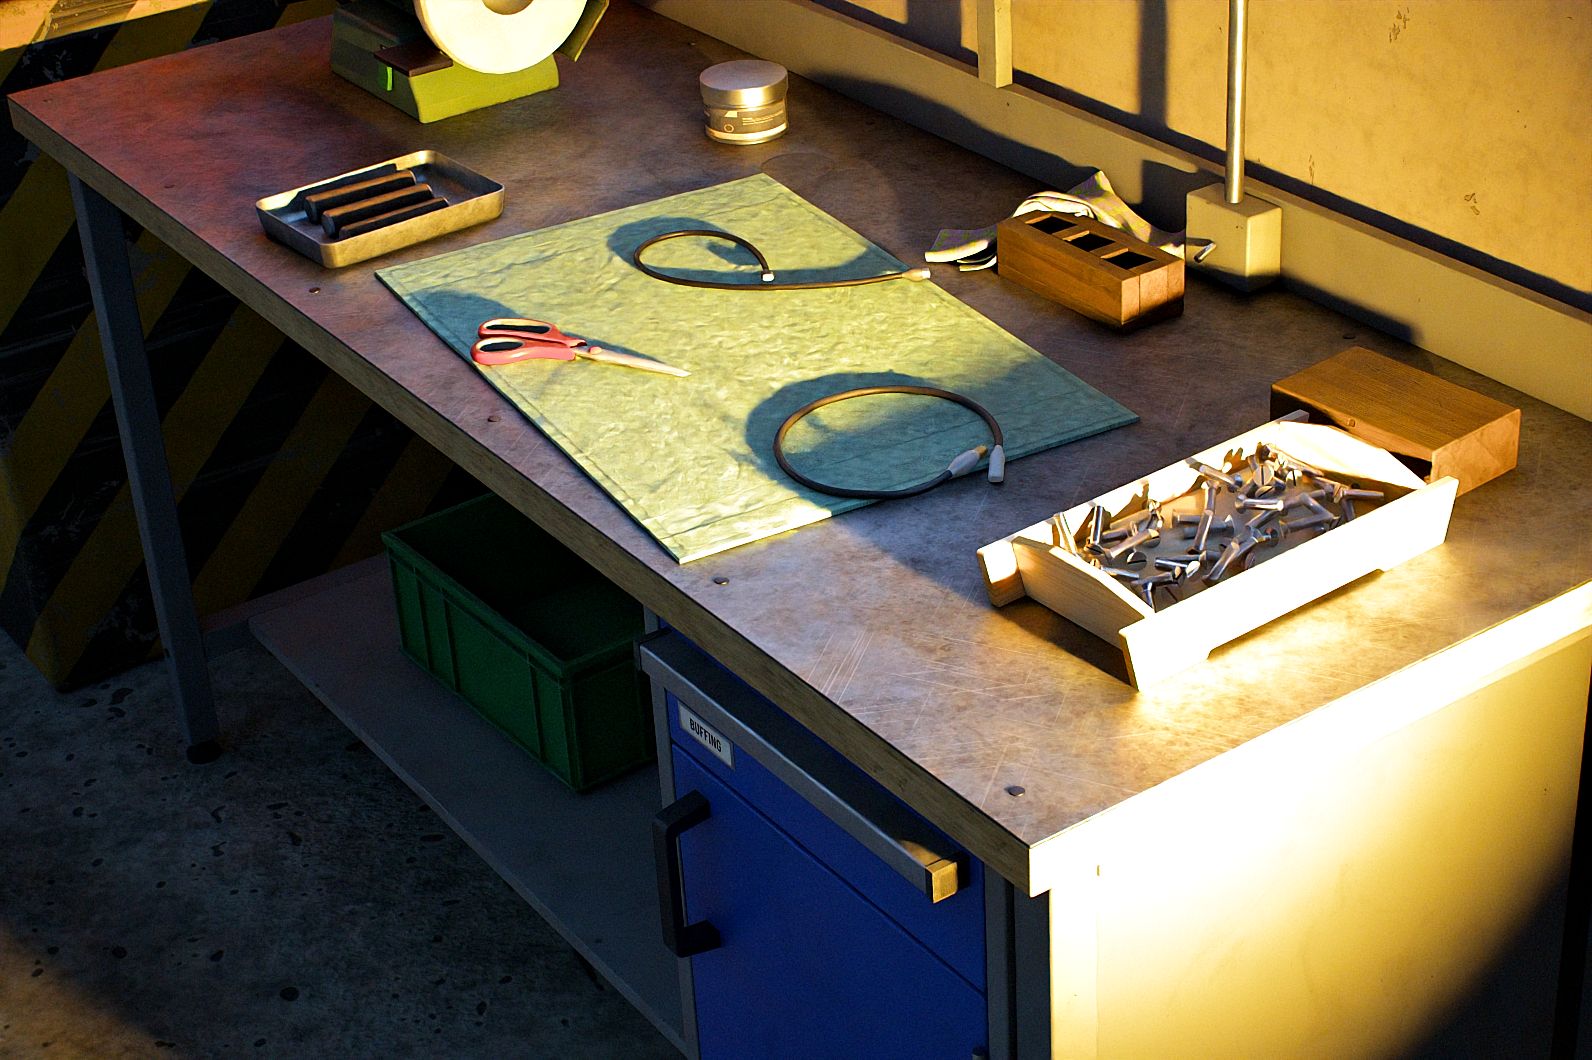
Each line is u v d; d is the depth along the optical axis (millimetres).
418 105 2780
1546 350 2069
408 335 2322
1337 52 2240
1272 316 2256
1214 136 2406
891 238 2450
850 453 2070
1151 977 1856
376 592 3335
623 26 3031
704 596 1900
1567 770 2062
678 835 2143
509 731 3014
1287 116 2317
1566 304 2058
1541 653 1906
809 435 2101
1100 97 2526
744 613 1877
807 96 2794
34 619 3463
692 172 2623
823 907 1961
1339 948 1975
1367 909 1977
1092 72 2524
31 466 3352
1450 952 2064
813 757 1866
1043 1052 1765
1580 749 2061
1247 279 2280
